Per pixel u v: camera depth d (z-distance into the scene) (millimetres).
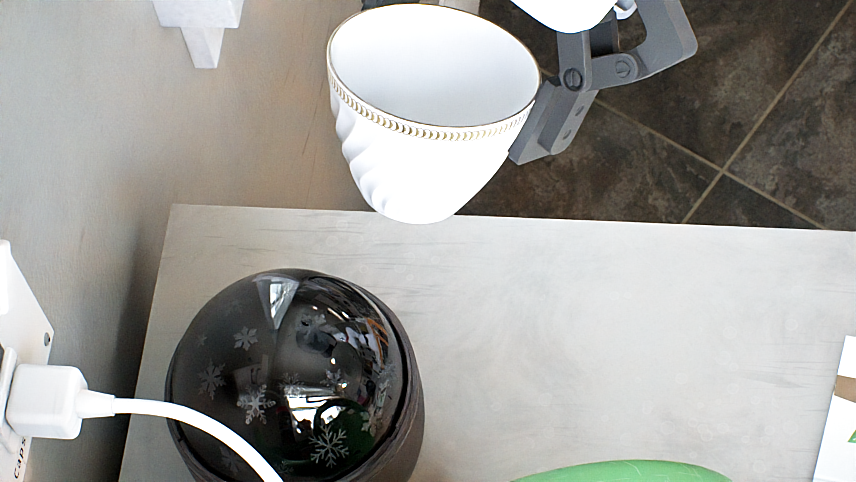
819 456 1046
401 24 917
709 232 1118
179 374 993
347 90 859
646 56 848
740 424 1062
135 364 1183
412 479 1069
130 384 1175
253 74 1420
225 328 978
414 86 931
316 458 972
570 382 1085
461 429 1079
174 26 1201
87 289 1094
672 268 1110
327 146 1662
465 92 928
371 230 1142
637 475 864
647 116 2236
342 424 971
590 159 2219
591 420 1073
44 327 901
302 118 1572
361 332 983
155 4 1184
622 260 1116
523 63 902
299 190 1572
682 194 2185
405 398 1001
